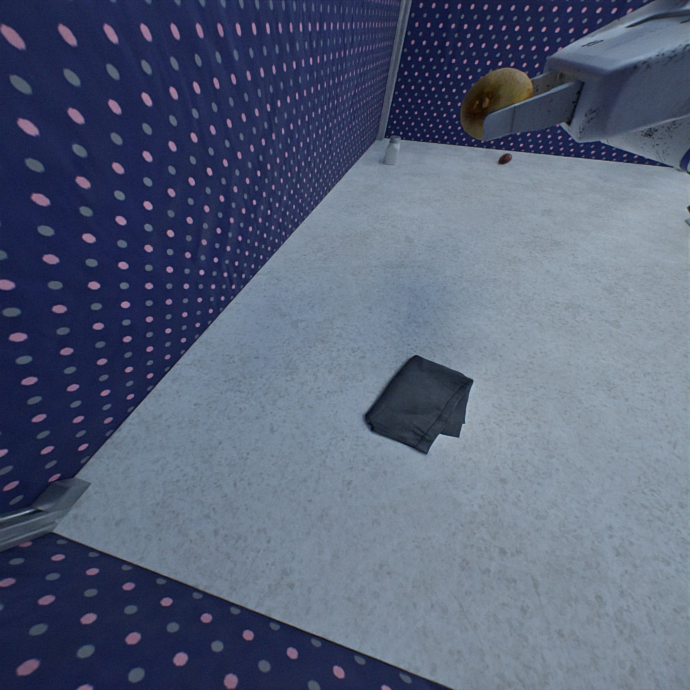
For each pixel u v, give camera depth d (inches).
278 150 17.06
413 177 33.44
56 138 6.91
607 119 4.72
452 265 21.65
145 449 12.07
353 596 9.16
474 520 10.64
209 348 15.76
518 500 11.12
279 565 9.63
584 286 20.30
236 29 10.84
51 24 6.13
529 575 9.62
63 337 8.86
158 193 10.22
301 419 13.13
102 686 5.67
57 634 6.47
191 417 13.06
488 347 16.29
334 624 8.73
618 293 19.86
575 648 8.52
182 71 9.38
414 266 21.44
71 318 8.88
